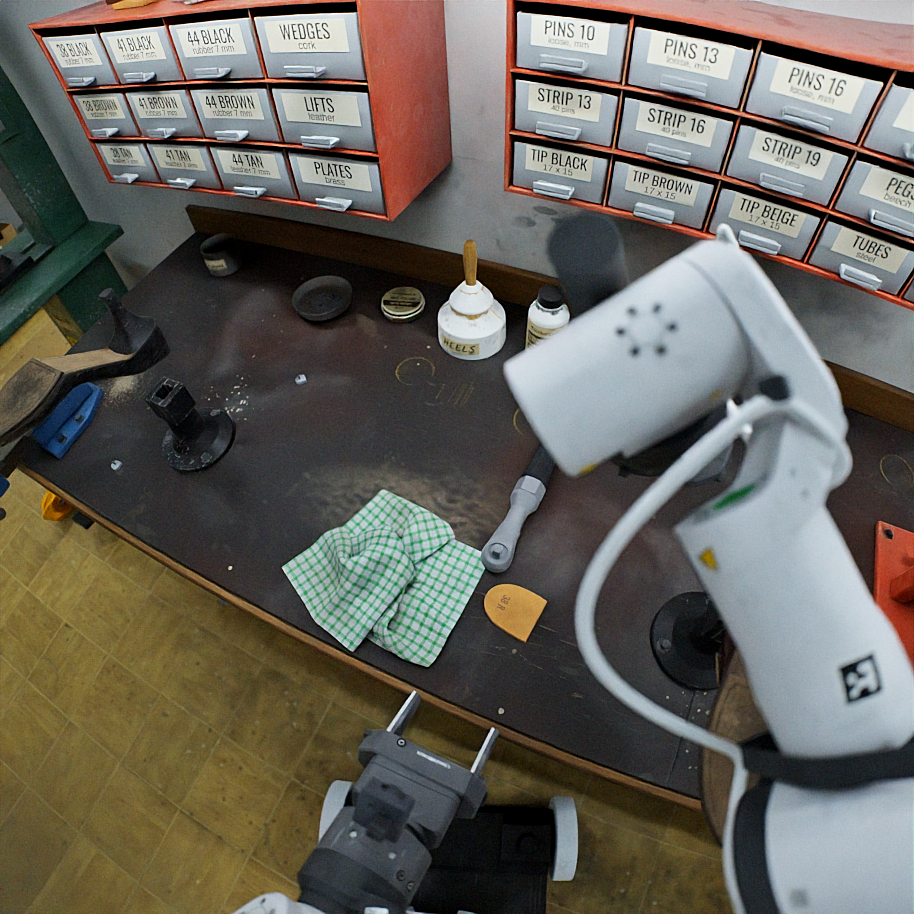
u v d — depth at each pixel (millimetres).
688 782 514
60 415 804
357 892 315
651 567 661
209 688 1403
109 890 1080
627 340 216
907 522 669
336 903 314
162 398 717
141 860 1126
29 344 2305
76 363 542
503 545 653
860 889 154
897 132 369
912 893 144
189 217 1123
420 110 640
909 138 367
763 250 505
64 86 685
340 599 638
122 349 599
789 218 484
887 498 694
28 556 1648
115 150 773
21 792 1206
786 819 189
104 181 1163
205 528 717
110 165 811
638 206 534
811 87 377
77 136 1058
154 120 688
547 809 1064
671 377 214
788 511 193
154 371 899
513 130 547
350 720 1353
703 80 419
